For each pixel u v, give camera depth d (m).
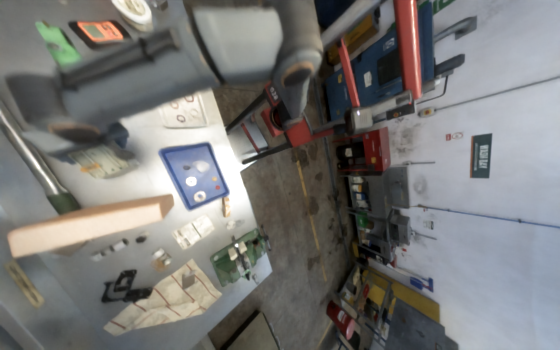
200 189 0.581
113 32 0.410
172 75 0.172
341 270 3.096
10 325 0.276
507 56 1.448
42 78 0.176
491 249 1.966
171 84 0.179
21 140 0.324
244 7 1.597
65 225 0.262
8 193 0.325
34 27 0.346
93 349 0.383
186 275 0.534
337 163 2.966
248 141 1.428
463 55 1.488
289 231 2.051
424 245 2.624
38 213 0.349
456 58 1.520
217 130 0.630
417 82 0.461
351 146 2.675
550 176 1.469
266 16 0.167
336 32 0.483
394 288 3.187
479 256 2.084
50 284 0.349
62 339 0.332
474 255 2.124
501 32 1.433
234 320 1.503
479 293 2.217
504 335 2.140
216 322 0.623
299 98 0.353
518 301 1.919
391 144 2.530
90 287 0.400
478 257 2.096
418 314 2.490
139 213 0.327
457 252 2.273
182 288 0.514
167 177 0.514
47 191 0.342
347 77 0.588
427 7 1.361
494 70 1.528
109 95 0.176
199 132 0.583
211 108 0.614
